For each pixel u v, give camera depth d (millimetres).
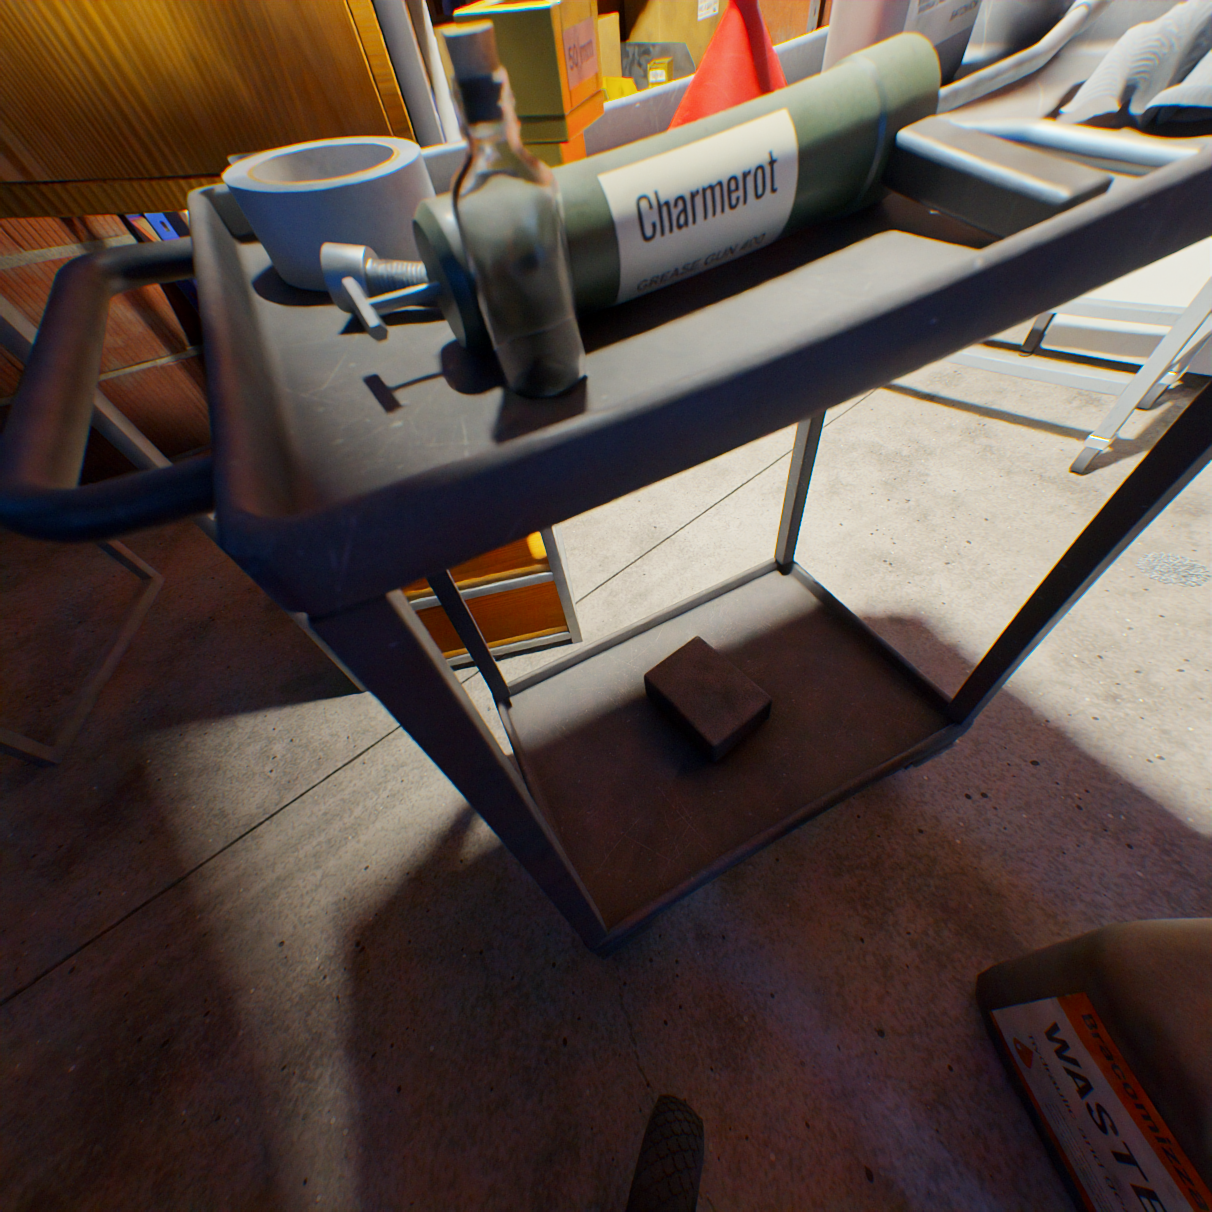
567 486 181
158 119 519
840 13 415
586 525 1427
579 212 246
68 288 308
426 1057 767
